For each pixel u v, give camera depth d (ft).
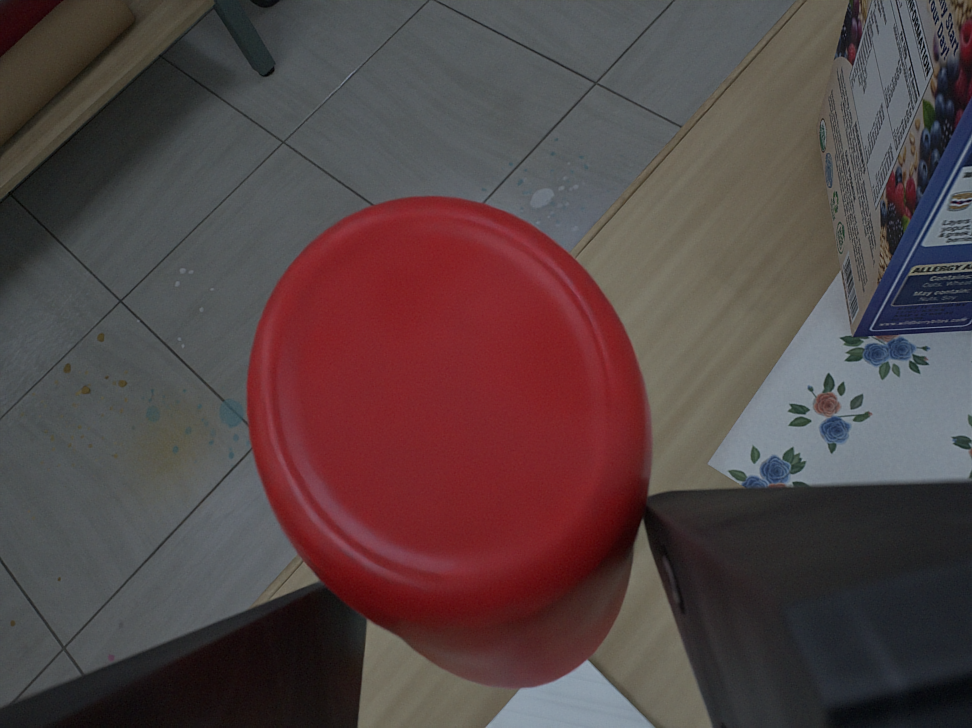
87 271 5.170
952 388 1.301
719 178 1.555
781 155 1.546
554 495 0.317
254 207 5.087
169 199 5.272
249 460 4.358
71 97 4.798
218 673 0.268
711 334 1.428
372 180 4.972
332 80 5.399
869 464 1.281
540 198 4.645
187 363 4.708
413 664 1.306
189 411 4.569
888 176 1.124
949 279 1.180
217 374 4.630
